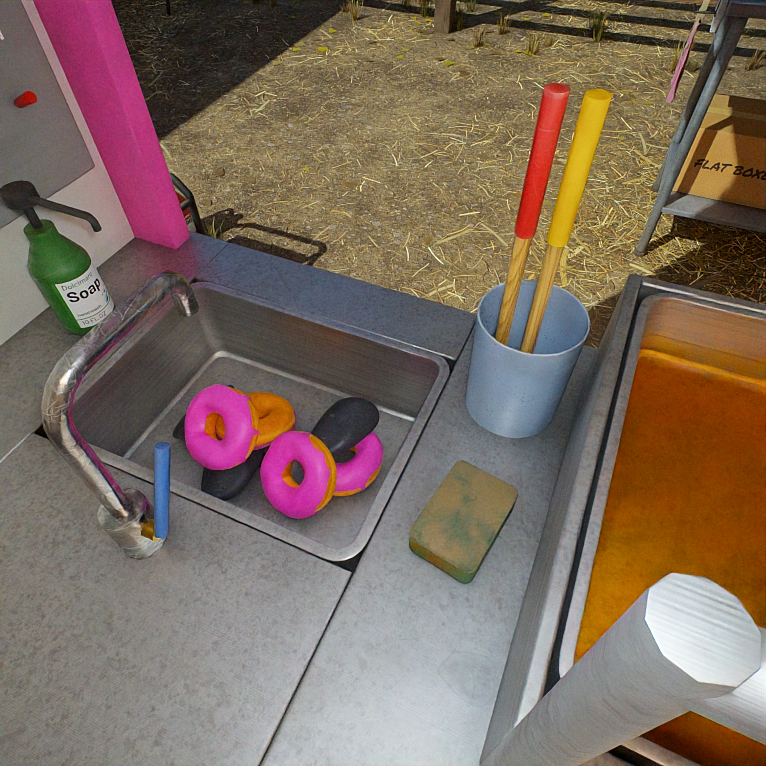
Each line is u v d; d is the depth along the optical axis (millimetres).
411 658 456
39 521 537
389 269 2219
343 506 684
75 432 392
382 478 708
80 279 643
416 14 4022
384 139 2888
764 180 1999
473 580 496
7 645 467
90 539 524
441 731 424
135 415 727
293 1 4198
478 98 3175
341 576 499
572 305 547
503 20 3921
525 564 505
